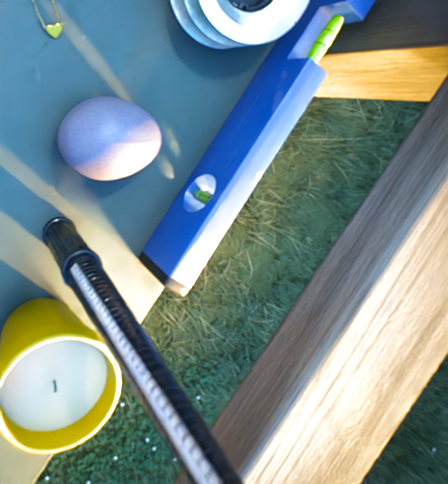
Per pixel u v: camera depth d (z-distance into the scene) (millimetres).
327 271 244
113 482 1940
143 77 333
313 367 224
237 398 248
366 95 383
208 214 314
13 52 302
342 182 1952
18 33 301
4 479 370
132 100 334
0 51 300
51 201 332
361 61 343
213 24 297
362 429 242
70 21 309
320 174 1928
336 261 243
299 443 230
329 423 233
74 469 1871
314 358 225
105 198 345
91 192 340
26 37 303
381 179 247
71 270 263
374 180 2102
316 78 316
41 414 297
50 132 321
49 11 304
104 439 1891
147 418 1935
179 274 316
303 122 1885
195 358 1933
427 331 241
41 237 336
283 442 226
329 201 1989
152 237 360
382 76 343
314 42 325
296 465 233
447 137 229
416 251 226
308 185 1948
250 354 2036
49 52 309
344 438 239
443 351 249
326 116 1747
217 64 349
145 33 327
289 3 312
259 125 319
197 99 350
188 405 149
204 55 344
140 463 2017
